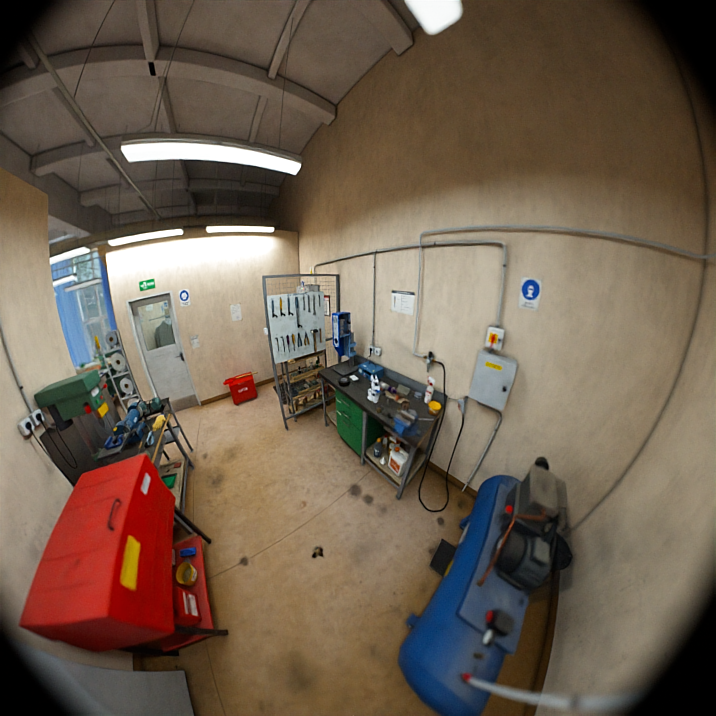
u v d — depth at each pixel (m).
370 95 1.106
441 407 1.412
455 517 1.102
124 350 1.468
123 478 0.359
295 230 3.303
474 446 1.227
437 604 0.394
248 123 1.532
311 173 2.408
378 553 0.952
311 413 2.687
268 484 1.507
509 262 0.809
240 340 2.948
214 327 2.554
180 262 1.892
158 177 1.659
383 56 0.750
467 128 0.671
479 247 0.952
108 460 0.520
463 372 1.260
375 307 1.958
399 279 1.612
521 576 0.250
